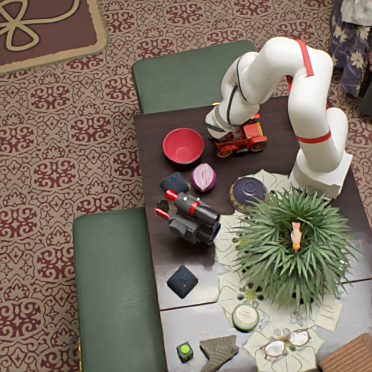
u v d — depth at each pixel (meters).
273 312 1.550
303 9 2.837
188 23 2.806
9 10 2.850
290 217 1.467
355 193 1.709
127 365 1.665
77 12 2.839
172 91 2.102
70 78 2.664
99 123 2.550
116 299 1.754
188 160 1.751
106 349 1.688
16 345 2.116
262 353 1.502
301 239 1.457
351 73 2.324
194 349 1.510
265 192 1.676
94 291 1.769
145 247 1.828
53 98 2.615
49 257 2.269
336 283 1.586
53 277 2.232
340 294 1.571
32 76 2.672
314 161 1.437
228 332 1.528
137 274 1.788
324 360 1.456
